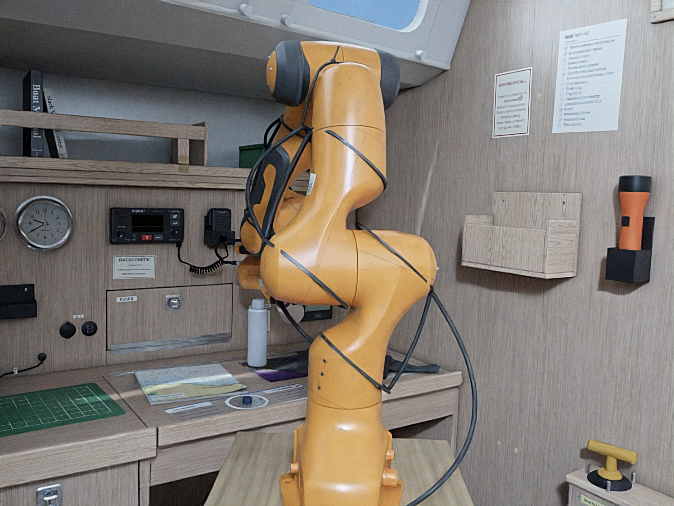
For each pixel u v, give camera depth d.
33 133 1.362
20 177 1.318
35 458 0.953
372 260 0.825
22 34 1.180
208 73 1.534
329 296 0.830
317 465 0.802
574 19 1.217
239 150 1.805
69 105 1.615
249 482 0.907
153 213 1.499
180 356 1.596
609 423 1.177
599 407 1.195
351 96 0.842
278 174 1.121
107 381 1.373
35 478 0.955
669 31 1.059
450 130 1.521
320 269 0.811
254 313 1.500
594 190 1.193
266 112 1.939
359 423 0.840
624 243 1.095
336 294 0.829
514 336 1.369
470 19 1.453
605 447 1.125
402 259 0.829
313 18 1.257
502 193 1.375
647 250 1.088
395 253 0.829
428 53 1.464
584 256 1.215
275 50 0.936
